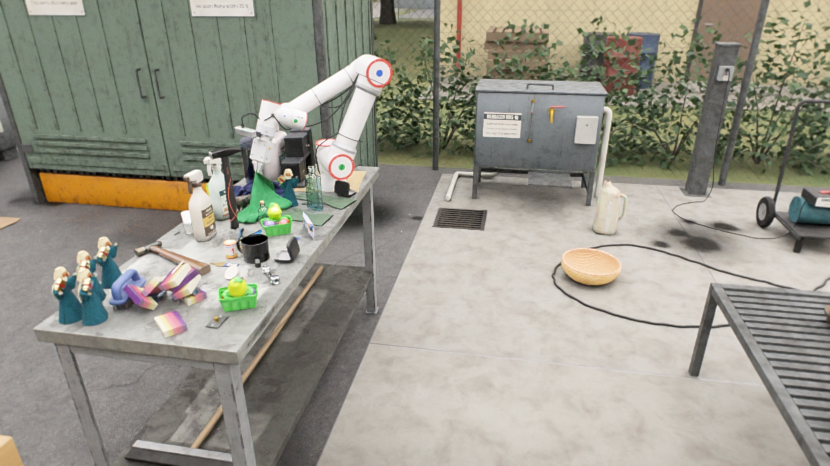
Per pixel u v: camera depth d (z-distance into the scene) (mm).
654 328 3060
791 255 3851
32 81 4310
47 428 2400
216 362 1502
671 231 4220
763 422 2413
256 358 2358
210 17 3850
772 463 2210
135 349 1536
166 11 3888
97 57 4127
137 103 4225
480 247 3984
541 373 2717
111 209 4671
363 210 2948
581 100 4347
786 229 4245
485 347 2909
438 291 3429
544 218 4457
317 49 3803
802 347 2088
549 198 4858
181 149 4302
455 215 4512
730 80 4447
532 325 3091
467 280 3552
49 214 4577
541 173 4621
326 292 2898
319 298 2844
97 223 4405
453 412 2476
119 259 3839
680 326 3056
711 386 2626
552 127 4474
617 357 2828
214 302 1697
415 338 2984
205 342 1511
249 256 1908
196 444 1927
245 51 3898
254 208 2312
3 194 5006
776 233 4180
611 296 3367
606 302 3306
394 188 5107
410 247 3990
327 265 3169
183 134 4256
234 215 2170
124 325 1587
